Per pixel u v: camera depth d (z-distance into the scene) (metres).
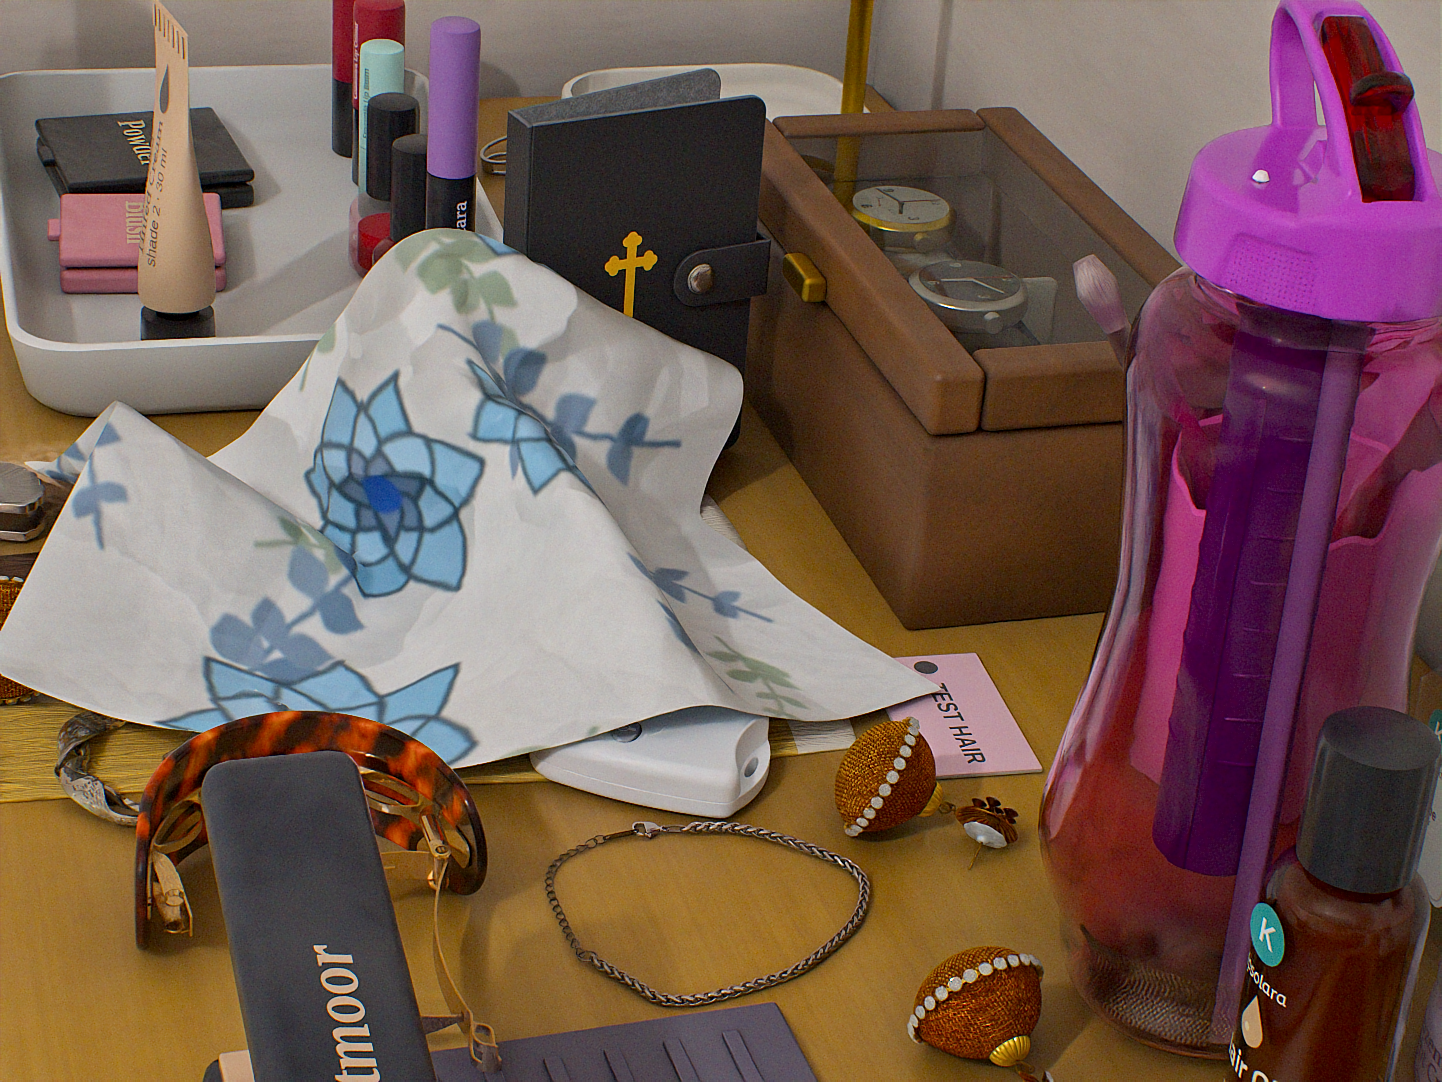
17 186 1.053
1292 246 0.564
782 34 1.229
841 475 0.871
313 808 0.562
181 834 0.694
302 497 0.860
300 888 0.546
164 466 0.791
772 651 0.810
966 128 0.967
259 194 1.070
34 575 0.760
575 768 0.740
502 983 0.674
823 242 0.871
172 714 0.741
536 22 1.194
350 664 0.790
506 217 0.855
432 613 0.805
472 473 0.808
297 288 0.998
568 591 0.761
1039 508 0.822
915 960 0.693
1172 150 0.980
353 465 0.833
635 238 0.867
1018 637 0.831
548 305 0.840
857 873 0.720
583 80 1.168
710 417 0.872
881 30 1.238
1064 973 0.692
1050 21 1.068
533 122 0.846
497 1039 0.656
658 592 0.765
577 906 0.702
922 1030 0.651
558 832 0.729
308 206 1.063
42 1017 0.651
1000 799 0.757
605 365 0.849
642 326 0.862
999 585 0.831
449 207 0.918
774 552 0.866
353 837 0.557
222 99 1.116
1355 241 0.560
